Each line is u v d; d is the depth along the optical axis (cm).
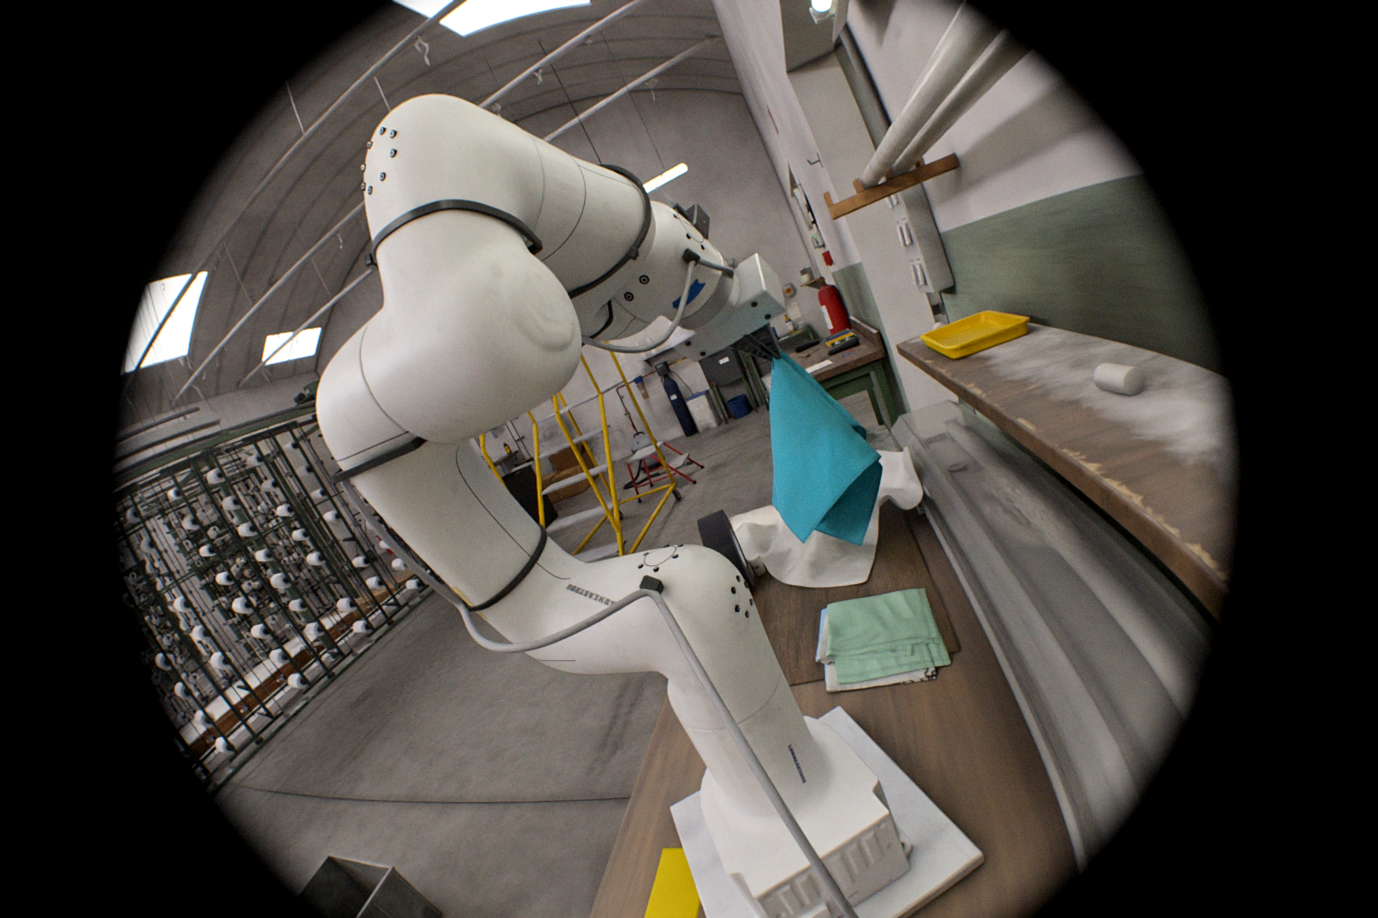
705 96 564.3
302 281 691.1
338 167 540.9
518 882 145.1
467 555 30.3
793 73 173.6
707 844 40.8
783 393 56.9
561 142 621.4
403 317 19.8
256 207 503.9
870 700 49.7
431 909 137.6
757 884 28.9
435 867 162.7
